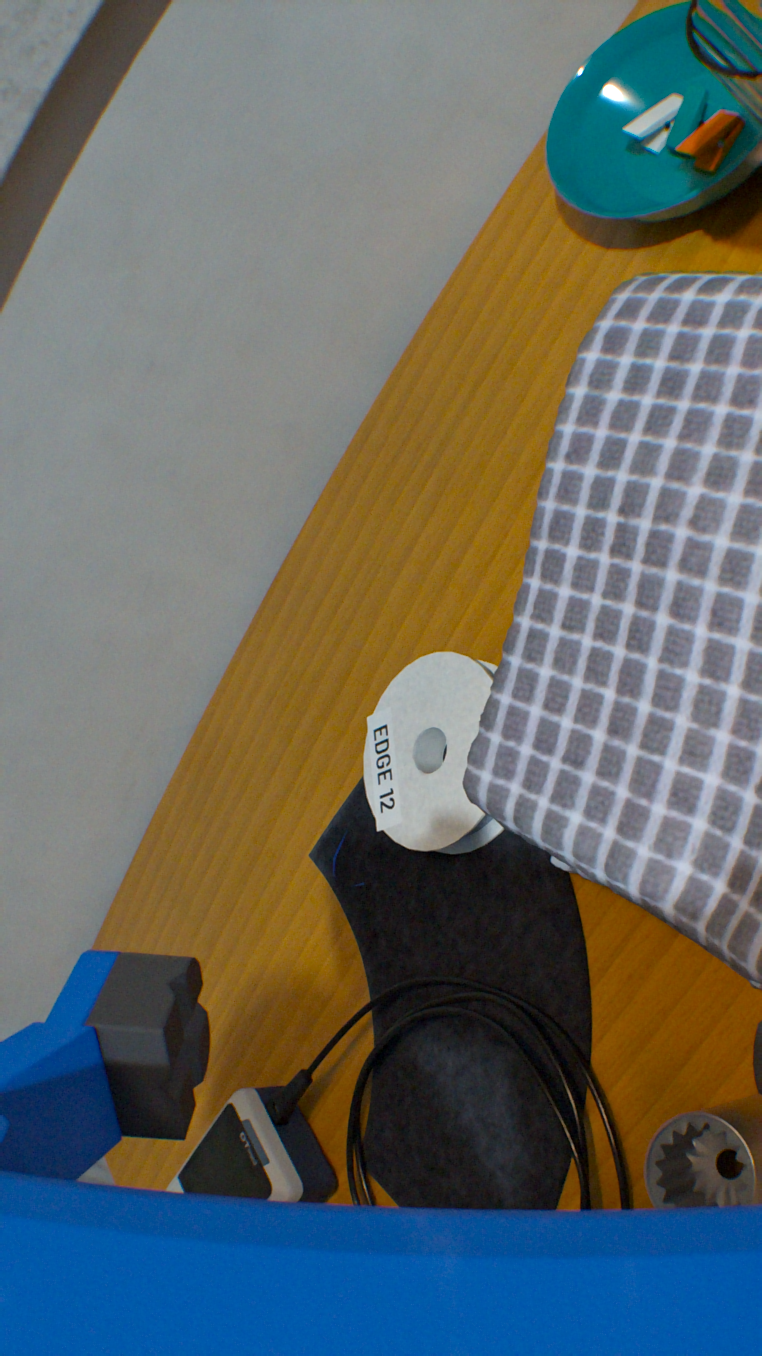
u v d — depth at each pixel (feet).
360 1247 0.244
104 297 1.158
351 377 1.434
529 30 1.131
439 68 1.128
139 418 1.310
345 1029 1.299
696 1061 0.988
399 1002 1.292
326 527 1.495
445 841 1.185
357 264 1.304
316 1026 1.414
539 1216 0.257
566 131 1.105
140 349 1.238
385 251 1.308
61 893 1.843
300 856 1.468
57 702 1.562
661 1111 1.011
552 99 1.232
